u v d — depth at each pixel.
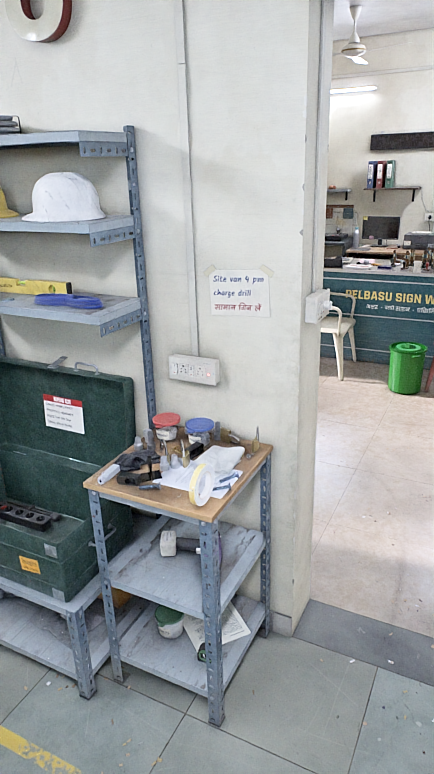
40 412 2.305
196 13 1.554
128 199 1.863
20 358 2.378
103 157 1.850
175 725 1.889
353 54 5.116
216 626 1.718
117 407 2.105
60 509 2.360
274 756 1.780
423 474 3.329
